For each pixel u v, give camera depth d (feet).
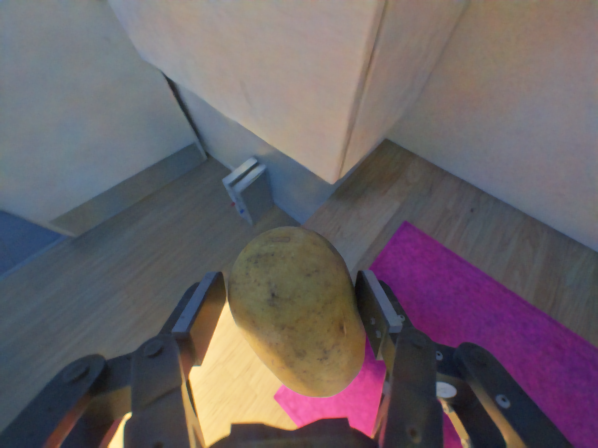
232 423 0.171
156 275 4.144
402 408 0.166
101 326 3.713
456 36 1.153
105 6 2.767
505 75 1.134
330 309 0.304
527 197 1.465
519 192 1.476
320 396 0.347
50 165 3.398
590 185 1.214
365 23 0.517
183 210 4.832
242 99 1.089
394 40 0.644
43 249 4.310
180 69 1.305
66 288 3.987
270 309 0.286
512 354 1.109
